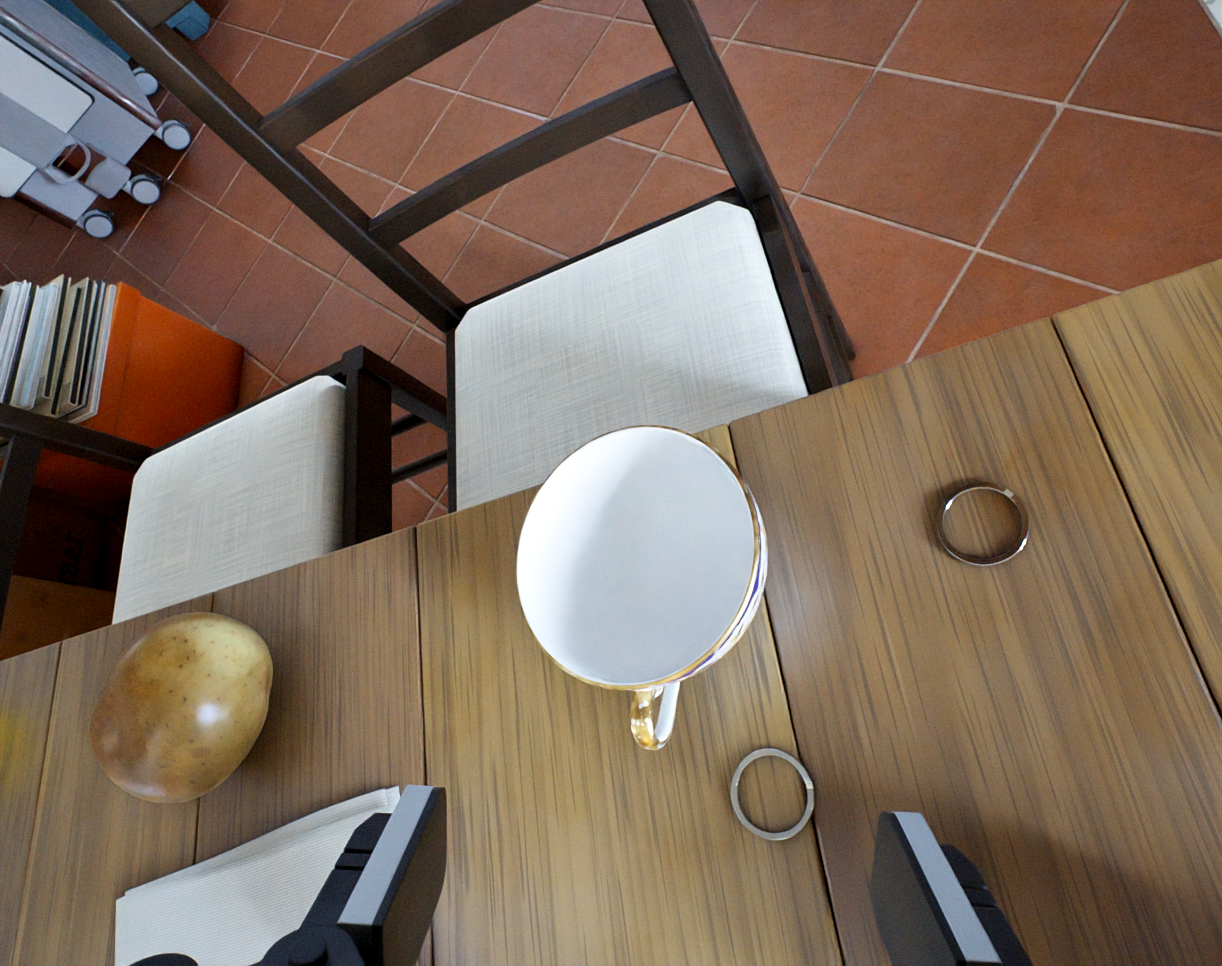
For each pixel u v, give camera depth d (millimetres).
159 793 371
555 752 343
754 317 710
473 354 847
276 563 870
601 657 316
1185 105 1060
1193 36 1085
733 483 309
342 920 115
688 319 734
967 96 1208
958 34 1251
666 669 307
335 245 1792
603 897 314
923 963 124
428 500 1429
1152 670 259
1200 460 272
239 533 911
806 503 329
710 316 725
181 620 392
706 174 1384
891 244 1187
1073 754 261
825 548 320
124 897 421
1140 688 259
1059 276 1064
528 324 821
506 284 1514
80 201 2186
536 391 784
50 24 2069
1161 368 286
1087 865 251
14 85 1861
